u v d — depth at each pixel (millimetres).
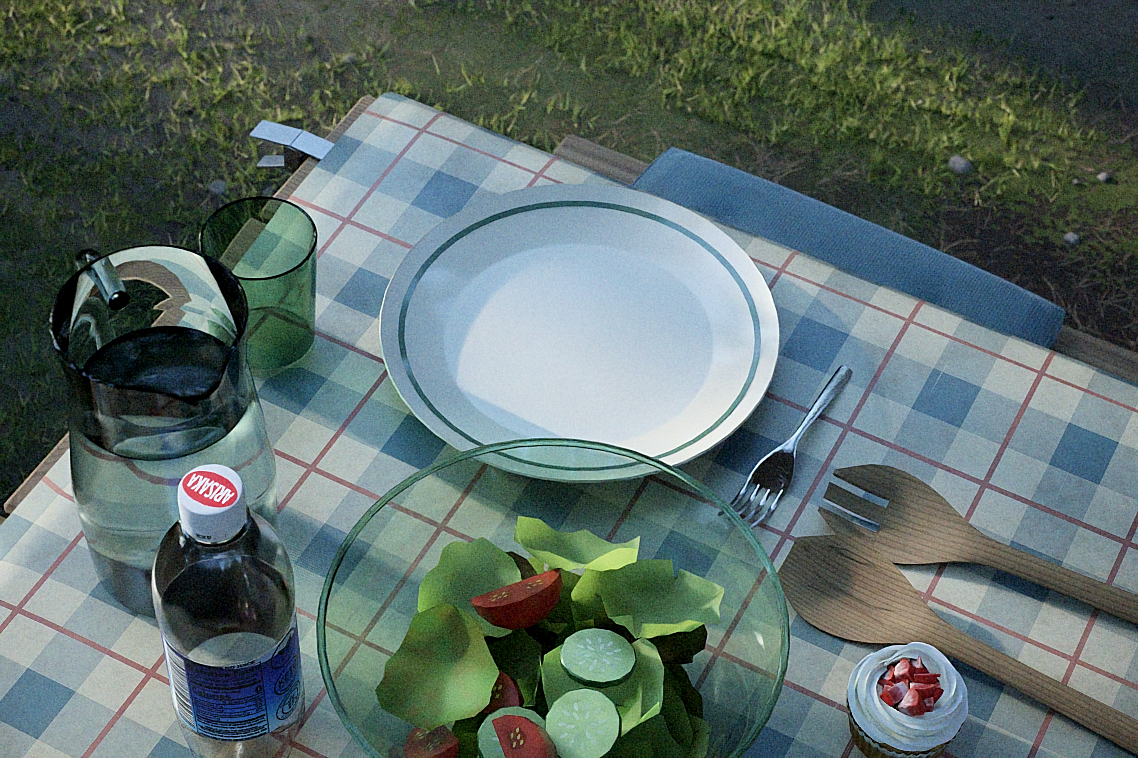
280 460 1358
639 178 1915
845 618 1293
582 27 2771
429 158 1533
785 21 2794
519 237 1474
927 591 1310
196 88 2668
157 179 2569
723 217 1867
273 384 1397
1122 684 1272
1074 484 1365
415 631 1216
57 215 2525
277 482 1346
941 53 2767
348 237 1483
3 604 1280
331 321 1434
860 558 1304
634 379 1401
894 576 1296
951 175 2622
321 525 1326
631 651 1193
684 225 1474
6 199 2538
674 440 1359
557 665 1207
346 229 1488
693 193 1876
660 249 1471
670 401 1390
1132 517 1350
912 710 1198
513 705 1186
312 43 2722
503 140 1554
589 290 1450
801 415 1395
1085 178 2627
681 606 1233
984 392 1410
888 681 1217
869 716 1207
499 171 1527
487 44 2746
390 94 1584
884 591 1296
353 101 2669
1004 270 2523
